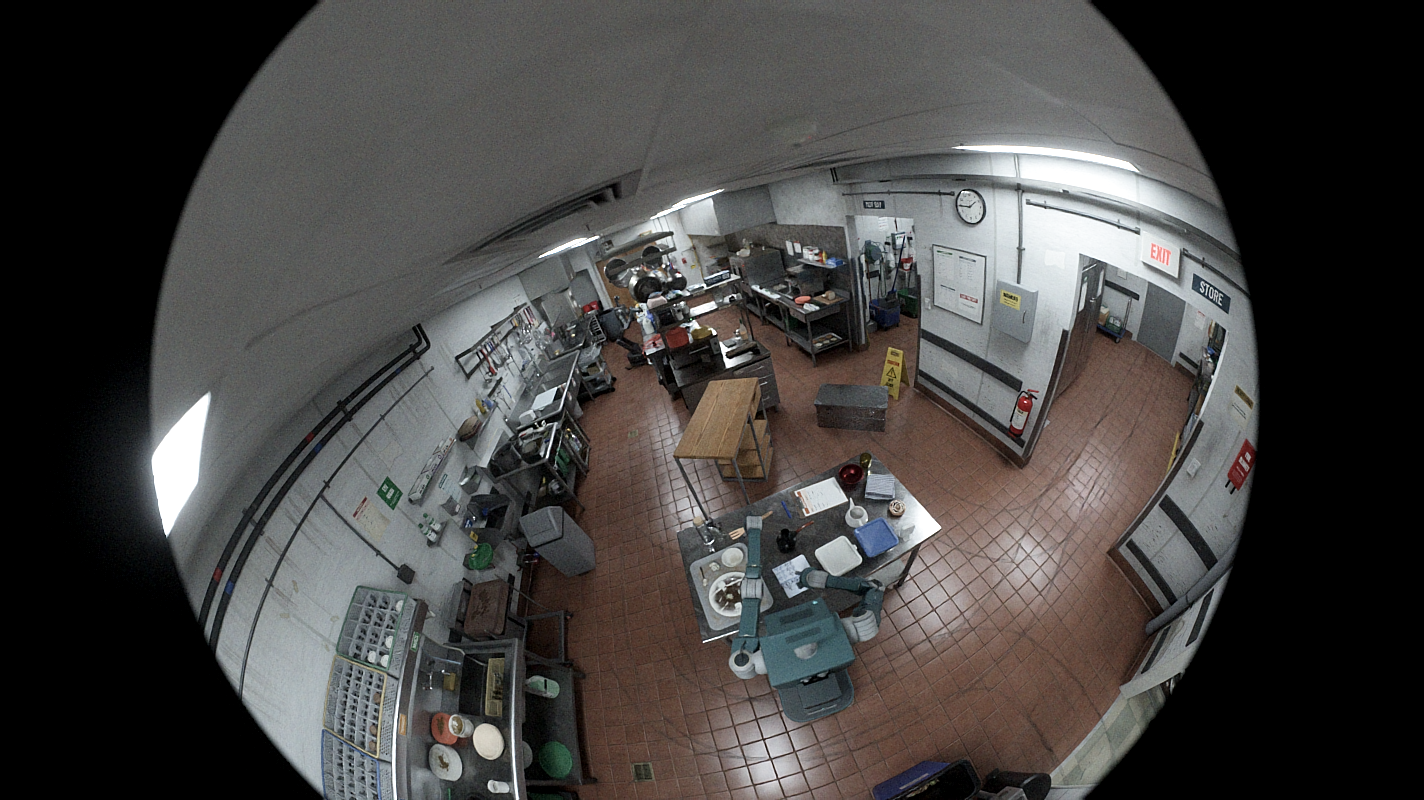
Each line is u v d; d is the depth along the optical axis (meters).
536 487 3.936
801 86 0.297
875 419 3.190
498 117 0.169
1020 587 1.409
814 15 0.120
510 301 5.058
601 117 0.267
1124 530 1.040
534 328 5.855
